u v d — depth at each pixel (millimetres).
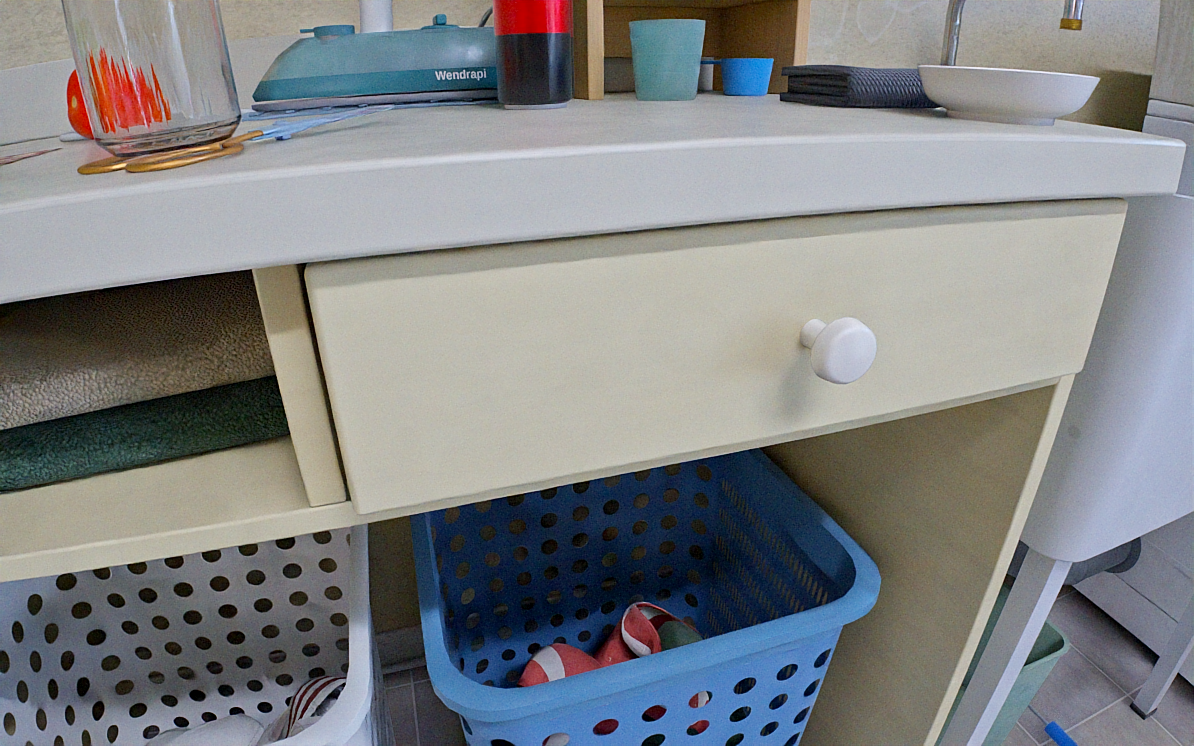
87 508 304
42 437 311
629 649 858
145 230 209
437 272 257
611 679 494
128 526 292
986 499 508
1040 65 984
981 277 343
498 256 262
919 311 339
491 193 239
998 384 383
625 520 910
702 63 698
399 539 1004
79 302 410
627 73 791
